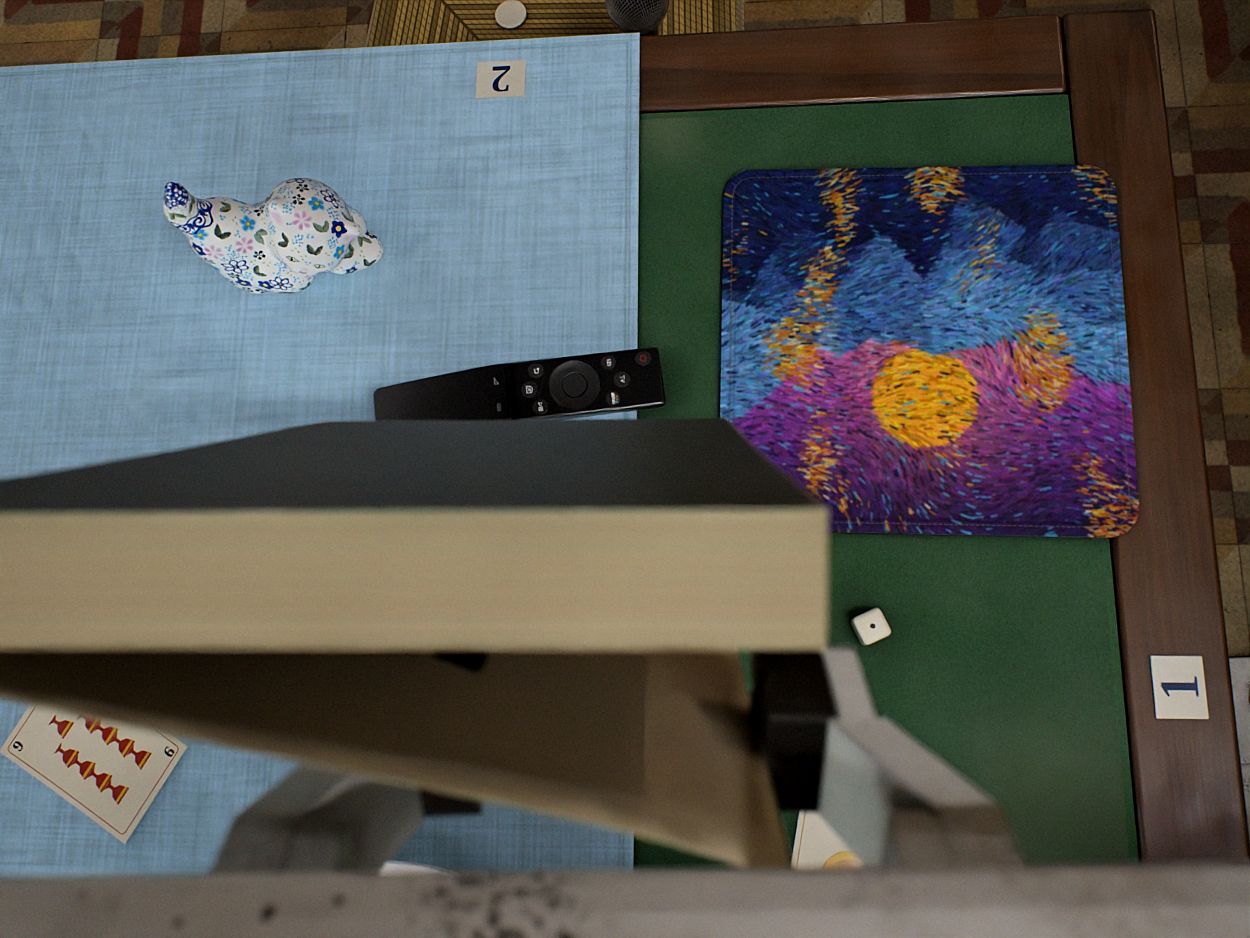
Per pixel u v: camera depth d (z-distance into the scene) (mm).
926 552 546
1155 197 574
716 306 587
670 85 619
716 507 101
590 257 600
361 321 605
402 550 101
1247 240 1315
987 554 543
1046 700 524
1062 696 524
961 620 537
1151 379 553
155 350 615
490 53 636
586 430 222
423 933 94
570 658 158
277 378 603
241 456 169
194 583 102
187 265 625
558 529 100
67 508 104
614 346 586
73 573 102
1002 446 551
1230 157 1340
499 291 601
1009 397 556
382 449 181
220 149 640
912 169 590
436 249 611
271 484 126
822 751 135
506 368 565
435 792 139
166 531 101
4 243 641
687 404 577
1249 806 595
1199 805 506
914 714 529
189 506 105
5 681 107
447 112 630
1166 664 520
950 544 546
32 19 1578
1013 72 599
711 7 951
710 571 100
